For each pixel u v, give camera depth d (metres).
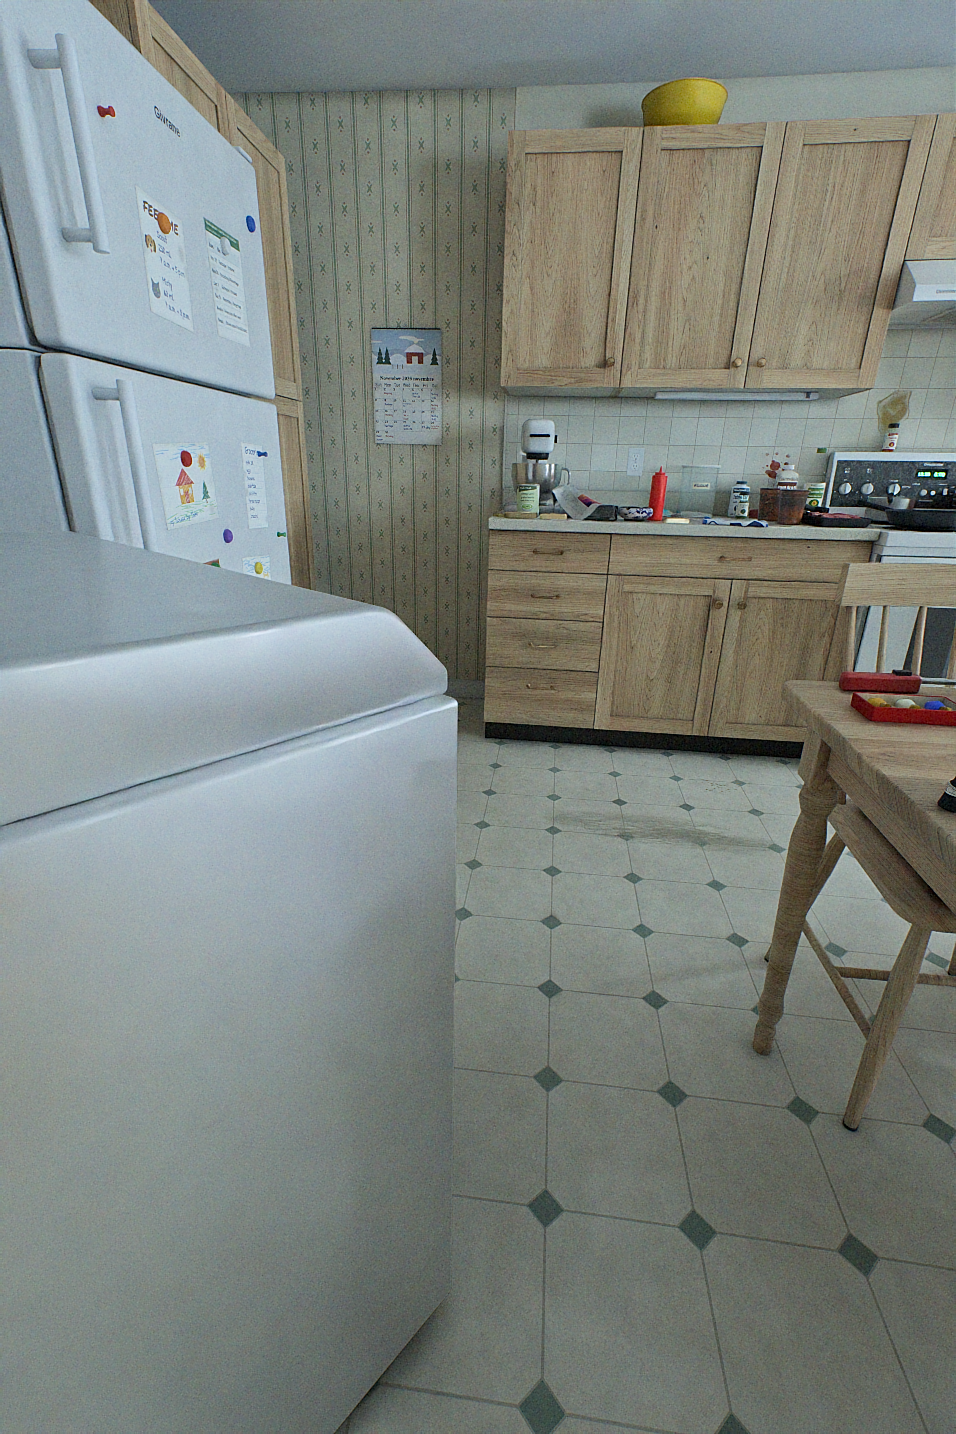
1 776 0.359
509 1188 1.055
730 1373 0.855
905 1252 0.992
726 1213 1.031
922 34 2.150
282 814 0.484
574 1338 0.881
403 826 0.583
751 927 1.672
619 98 2.430
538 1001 1.420
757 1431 0.807
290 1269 0.630
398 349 2.784
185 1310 0.544
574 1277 0.945
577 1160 1.099
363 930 0.581
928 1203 1.058
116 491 1.100
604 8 2.041
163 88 1.175
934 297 2.166
